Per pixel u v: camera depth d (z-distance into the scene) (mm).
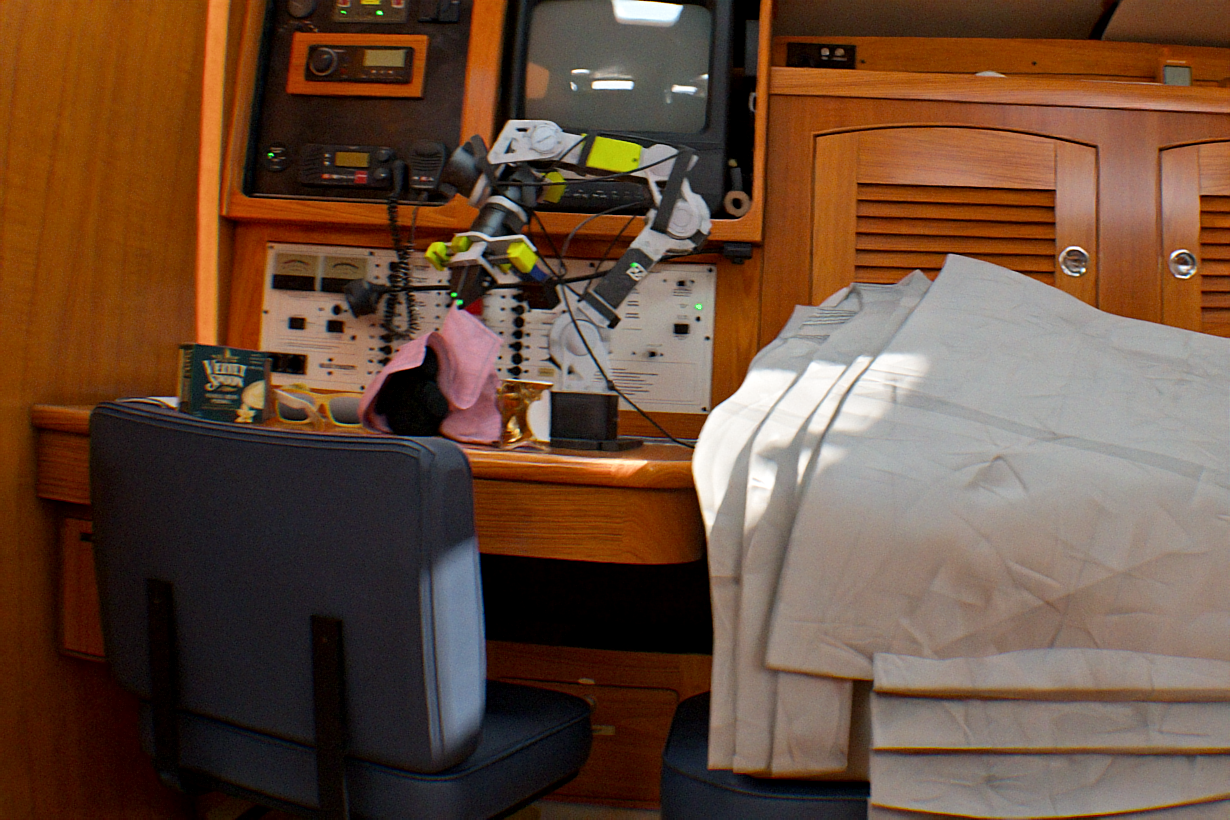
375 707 1026
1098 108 1887
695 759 1219
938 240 1852
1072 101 1881
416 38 1872
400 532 1027
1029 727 1050
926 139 1874
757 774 1132
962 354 1325
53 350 1287
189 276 1663
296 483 1062
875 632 1055
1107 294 1832
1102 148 1875
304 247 1825
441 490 1041
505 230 1497
